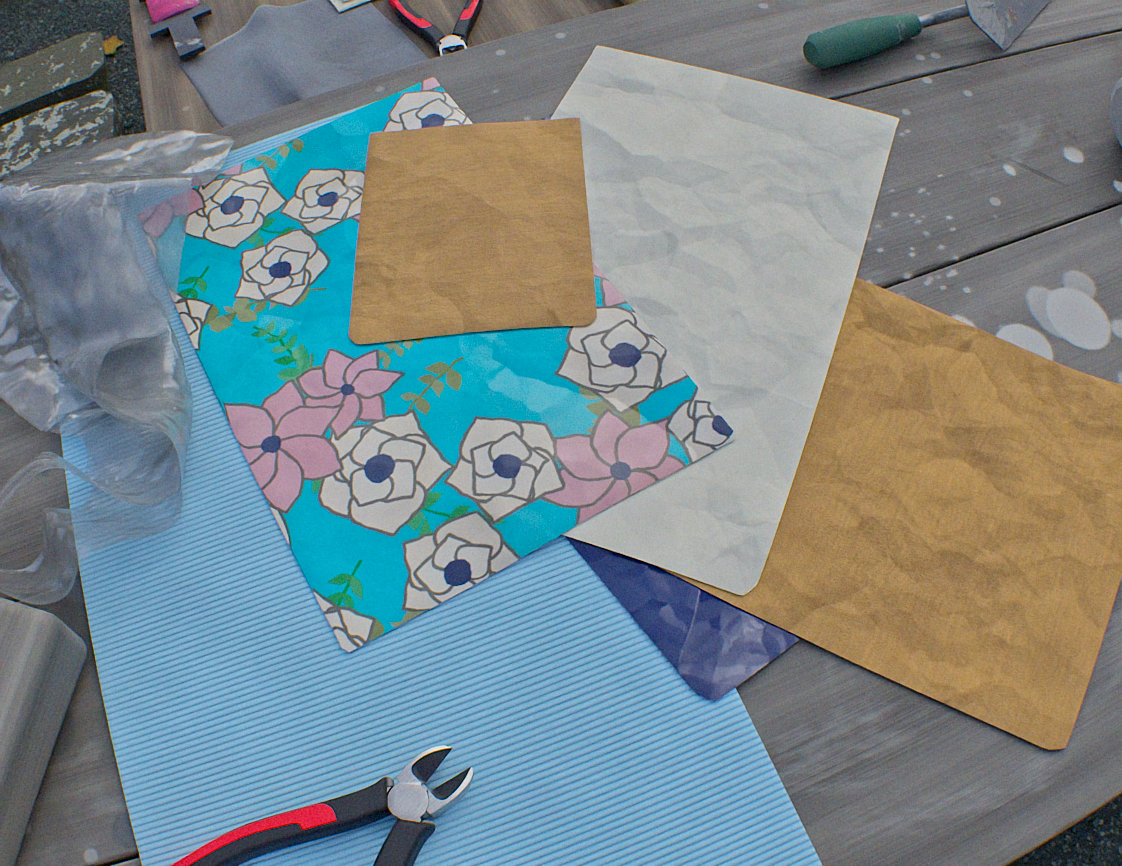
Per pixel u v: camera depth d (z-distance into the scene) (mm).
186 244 640
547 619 494
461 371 569
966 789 437
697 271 602
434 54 988
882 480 523
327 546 520
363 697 477
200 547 524
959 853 421
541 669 481
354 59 992
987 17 698
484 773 455
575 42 731
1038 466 522
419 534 521
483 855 434
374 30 1017
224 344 593
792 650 482
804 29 730
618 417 548
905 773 444
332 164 670
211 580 514
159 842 440
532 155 661
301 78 950
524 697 474
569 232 620
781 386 556
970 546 501
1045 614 478
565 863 431
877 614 485
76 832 446
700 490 525
